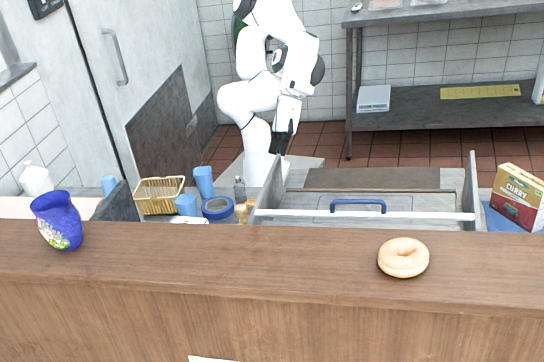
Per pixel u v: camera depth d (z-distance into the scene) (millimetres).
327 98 4014
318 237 1090
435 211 1313
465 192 1359
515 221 1430
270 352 1225
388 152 3618
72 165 2391
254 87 1806
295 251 1068
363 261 1010
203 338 1259
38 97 2134
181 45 3613
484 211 1497
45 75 2307
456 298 898
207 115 4186
